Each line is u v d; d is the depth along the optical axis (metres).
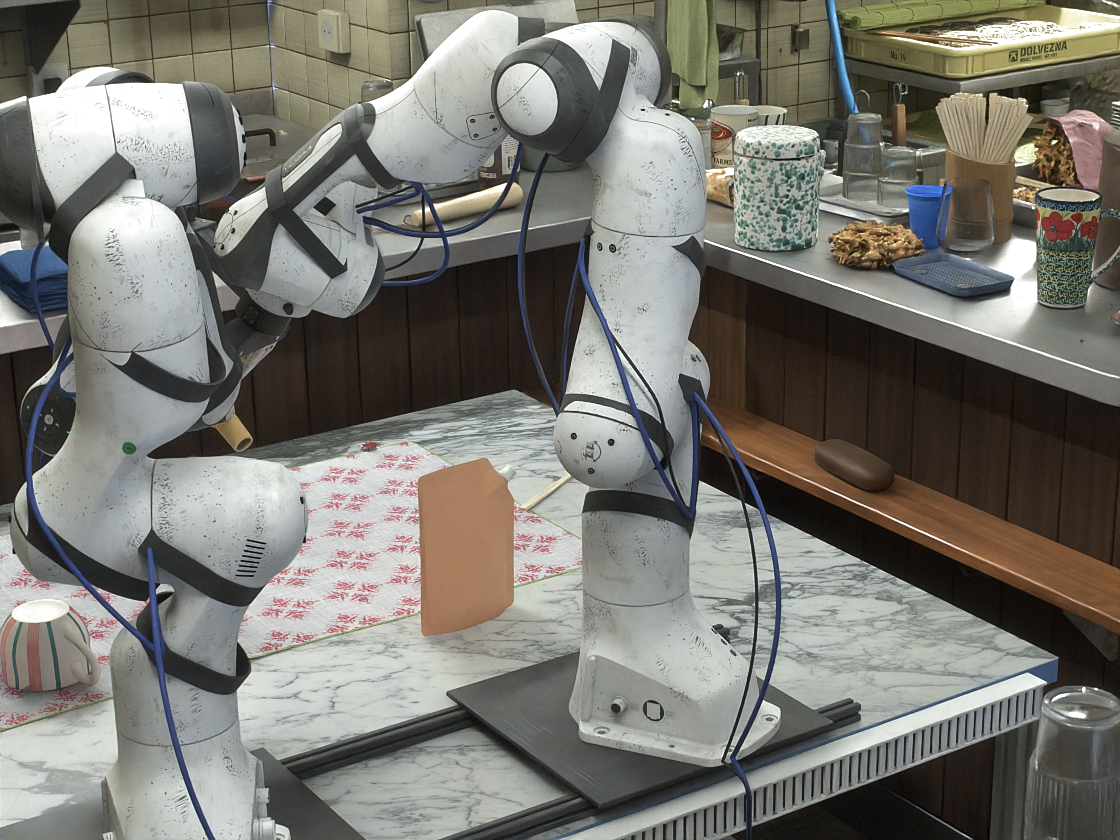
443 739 2.261
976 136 3.217
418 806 2.130
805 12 5.272
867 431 3.273
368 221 2.308
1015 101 3.190
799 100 5.338
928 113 5.475
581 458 2.048
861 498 3.139
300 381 3.371
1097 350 2.743
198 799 1.903
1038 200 2.885
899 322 2.954
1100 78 5.590
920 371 3.140
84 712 2.333
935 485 3.163
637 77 2.057
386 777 2.186
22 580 2.667
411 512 2.855
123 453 1.797
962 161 3.198
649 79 2.079
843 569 2.658
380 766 2.208
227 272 2.248
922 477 3.184
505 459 3.040
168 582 1.875
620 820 2.104
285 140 4.775
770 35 5.229
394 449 3.083
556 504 2.876
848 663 2.412
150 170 1.771
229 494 1.848
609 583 2.168
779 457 3.304
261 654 2.456
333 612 2.562
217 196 1.820
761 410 3.481
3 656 2.380
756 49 5.217
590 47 2.017
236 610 1.890
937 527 3.031
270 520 1.851
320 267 2.256
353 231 2.292
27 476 1.822
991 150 3.212
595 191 2.063
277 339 2.489
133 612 2.572
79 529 1.831
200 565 1.848
